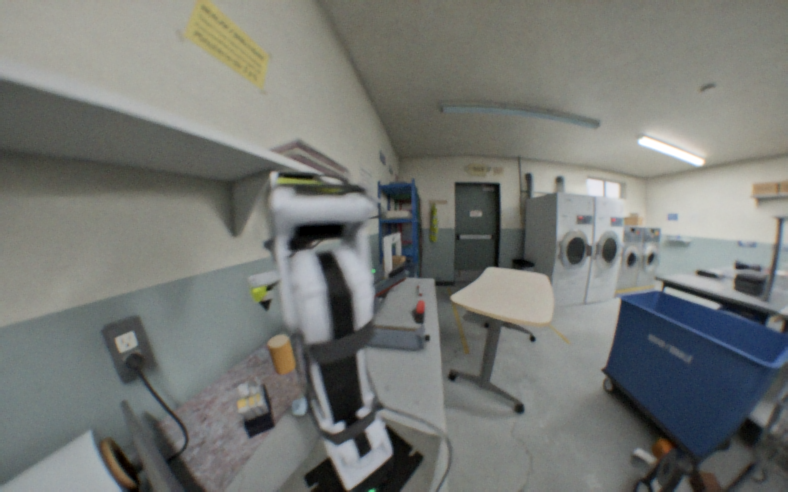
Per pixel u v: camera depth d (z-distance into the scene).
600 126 1.404
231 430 0.196
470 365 1.439
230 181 0.389
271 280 0.263
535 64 0.946
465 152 3.156
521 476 0.490
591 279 2.022
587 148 2.047
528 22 0.628
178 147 0.160
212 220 0.346
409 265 1.900
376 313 0.789
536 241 2.655
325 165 0.540
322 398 0.137
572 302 2.126
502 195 3.249
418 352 0.521
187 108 0.226
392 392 0.370
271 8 0.346
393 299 0.945
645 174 2.167
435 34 0.869
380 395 0.361
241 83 0.355
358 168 1.432
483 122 2.036
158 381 0.162
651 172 1.971
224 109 0.326
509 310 0.961
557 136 1.979
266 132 0.503
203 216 0.319
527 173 3.008
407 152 3.258
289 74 0.546
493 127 2.125
